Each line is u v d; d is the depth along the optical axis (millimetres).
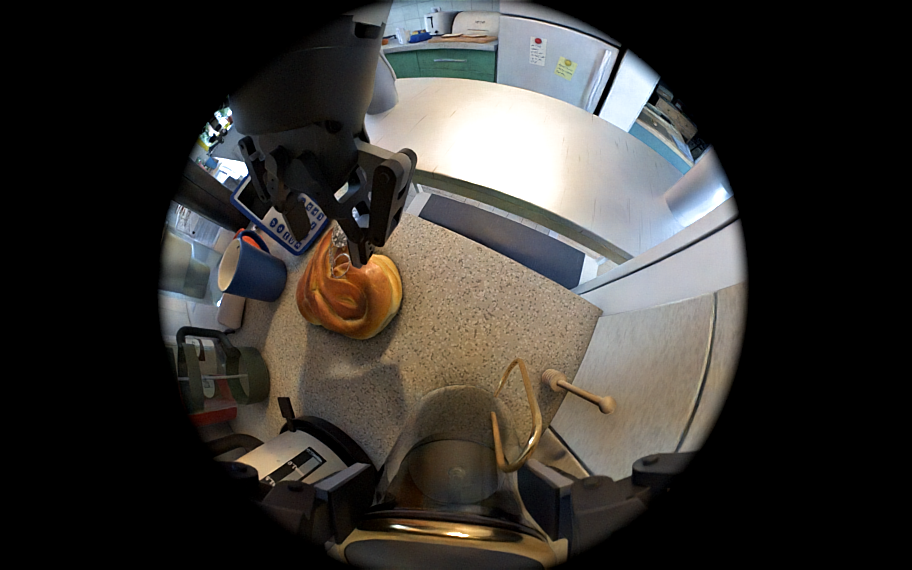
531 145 280
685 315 73
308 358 216
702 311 58
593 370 157
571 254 807
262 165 84
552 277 792
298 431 161
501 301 213
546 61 450
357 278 179
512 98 326
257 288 192
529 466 53
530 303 210
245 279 168
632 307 147
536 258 816
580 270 787
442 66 692
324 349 217
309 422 175
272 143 63
